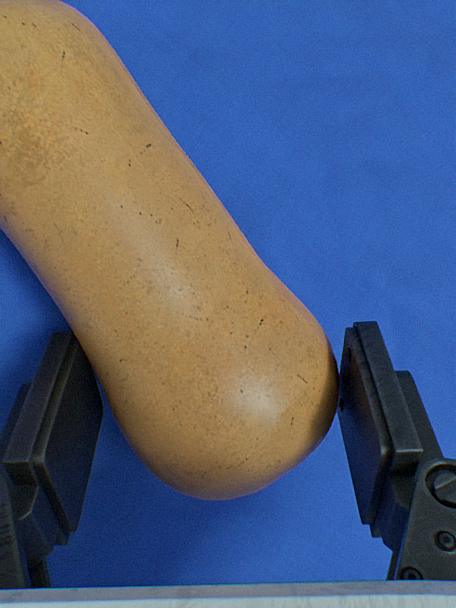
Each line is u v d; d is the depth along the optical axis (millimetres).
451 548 84
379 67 201
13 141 106
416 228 205
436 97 212
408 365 201
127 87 119
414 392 118
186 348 111
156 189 113
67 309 119
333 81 192
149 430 116
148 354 112
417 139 207
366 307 194
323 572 183
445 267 210
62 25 111
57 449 108
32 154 107
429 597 65
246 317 115
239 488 119
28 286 148
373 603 65
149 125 119
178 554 163
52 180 108
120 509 156
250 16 179
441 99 213
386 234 199
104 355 117
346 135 193
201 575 165
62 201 108
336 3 194
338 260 190
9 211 113
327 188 189
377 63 201
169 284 112
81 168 108
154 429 115
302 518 180
